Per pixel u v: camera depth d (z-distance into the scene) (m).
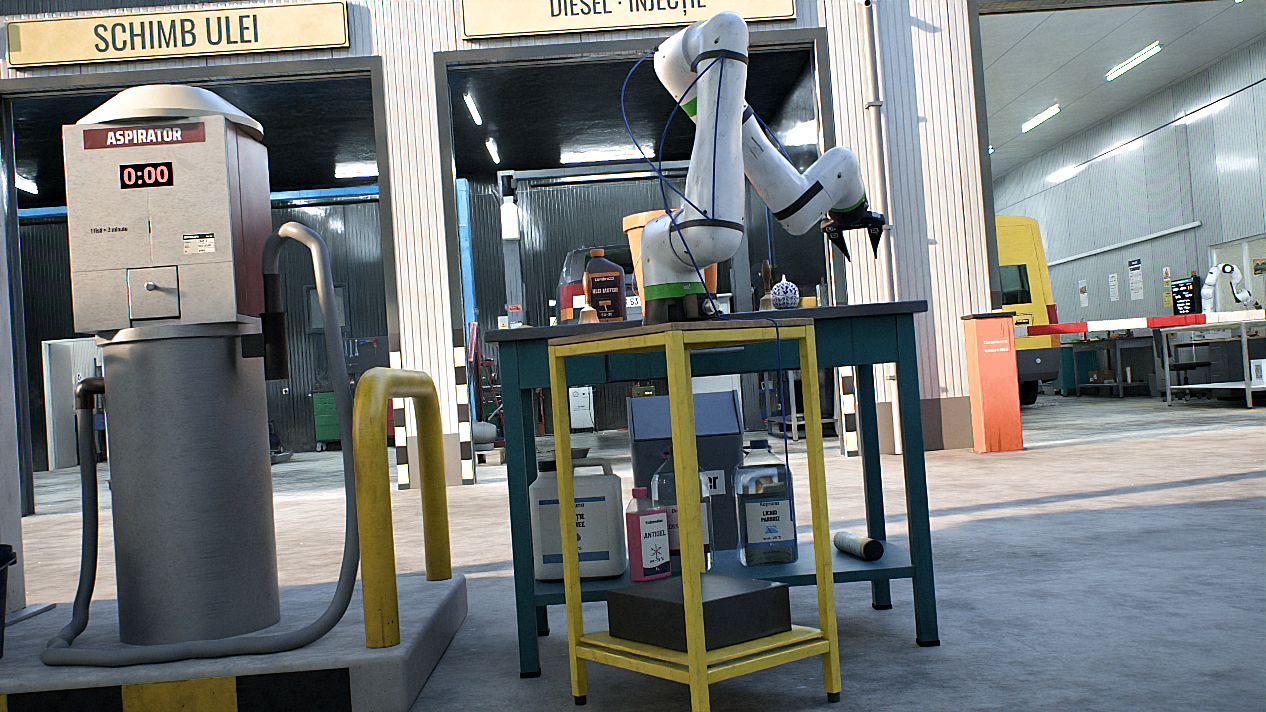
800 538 5.115
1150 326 9.382
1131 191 18.201
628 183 19.603
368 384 2.846
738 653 2.409
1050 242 21.567
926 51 9.803
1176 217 16.859
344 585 2.875
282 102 14.129
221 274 3.012
